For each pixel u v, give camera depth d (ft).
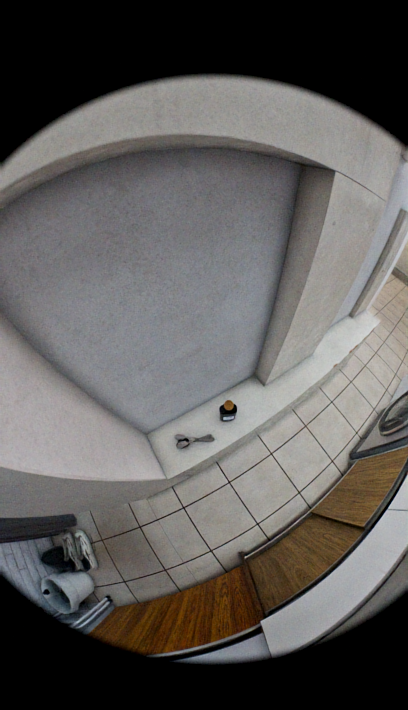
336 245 0.943
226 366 1.953
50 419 0.600
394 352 5.019
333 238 0.872
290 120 0.231
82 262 0.561
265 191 0.677
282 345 1.727
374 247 1.716
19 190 0.173
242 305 1.341
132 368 1.208
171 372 1.499
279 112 0.202
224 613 0.983
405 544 0.543
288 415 4.076
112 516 2.840
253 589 1.227
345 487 2.413
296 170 0.600
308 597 0.720
